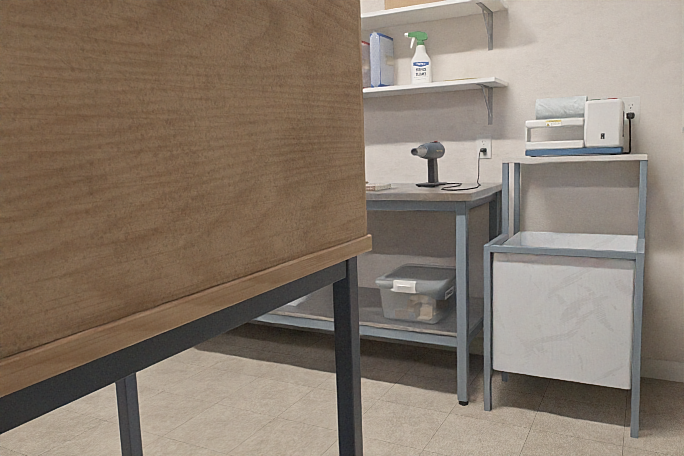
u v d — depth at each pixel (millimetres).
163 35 667
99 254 598
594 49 2452
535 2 2537
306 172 957
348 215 1098
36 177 533
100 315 601
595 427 2088
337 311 1160
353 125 1105
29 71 524
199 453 2000
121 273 624
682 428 2059
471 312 2545
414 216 2937
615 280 1982
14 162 514
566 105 2376
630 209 2468
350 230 1107
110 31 601
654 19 2336
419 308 2483
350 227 1107
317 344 3087
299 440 2067
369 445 2015
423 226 2921
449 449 1970
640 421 2121
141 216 646
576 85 2503
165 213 678
